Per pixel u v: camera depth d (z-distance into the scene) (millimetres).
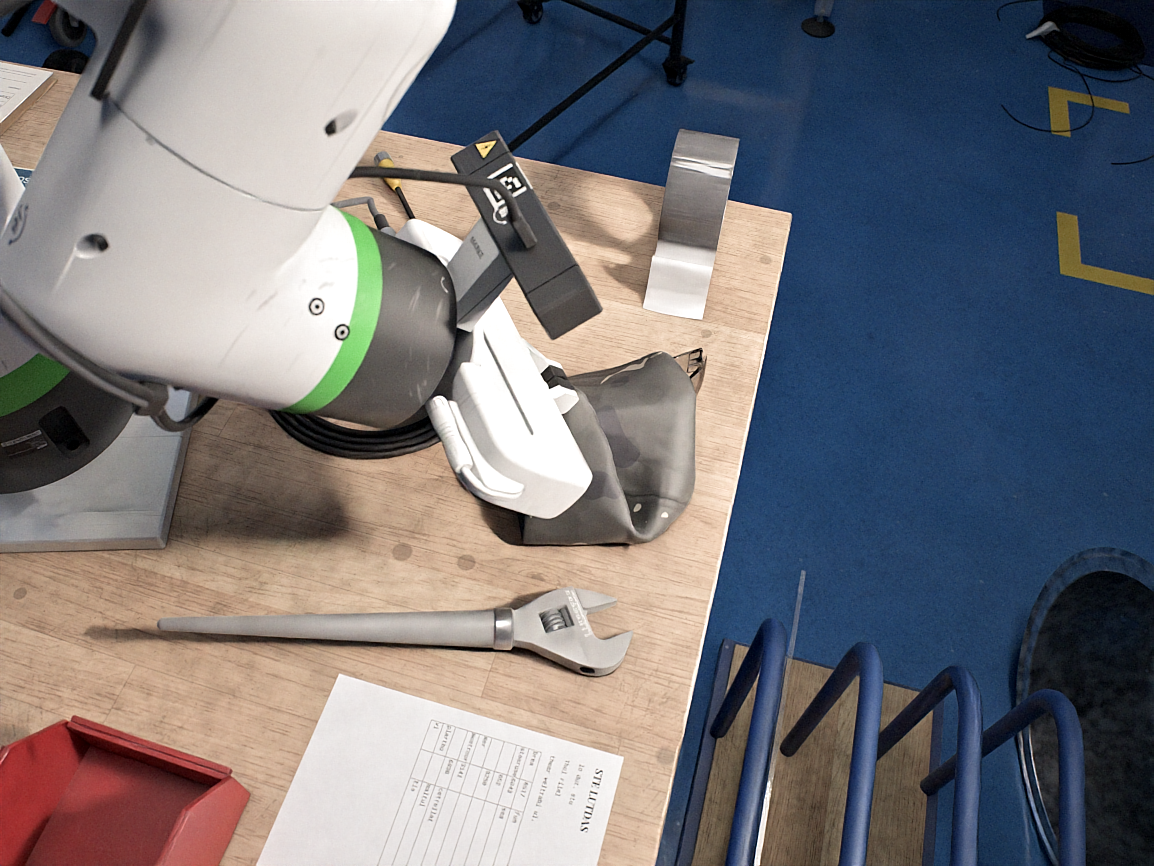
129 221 331
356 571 595
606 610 584
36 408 574
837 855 1291
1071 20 2656
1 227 498
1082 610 1361
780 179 2207
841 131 2324
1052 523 1671
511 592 589
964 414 1811
